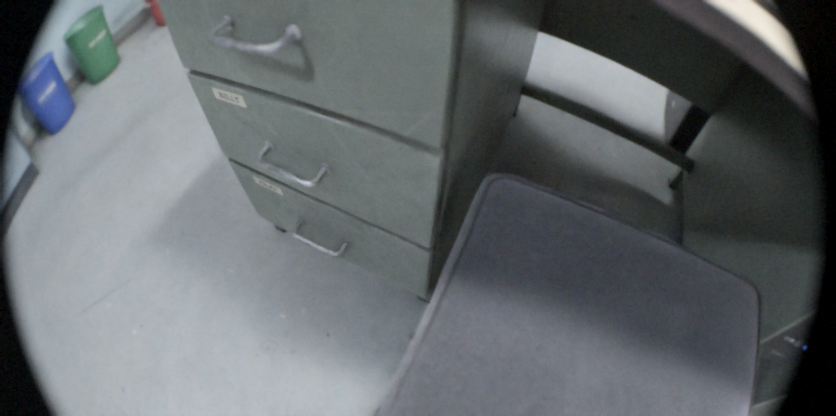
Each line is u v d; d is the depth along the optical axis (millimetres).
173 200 953
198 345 745
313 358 751
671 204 968
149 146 1068
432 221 481
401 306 818
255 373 724
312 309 809
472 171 614
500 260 369
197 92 496
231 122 520
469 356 319
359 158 443
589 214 402
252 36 346
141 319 761
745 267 469
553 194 428
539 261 365
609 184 999
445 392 305
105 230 892
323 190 554
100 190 972
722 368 294
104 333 724
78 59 1139
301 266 862
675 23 647
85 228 892
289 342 766
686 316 335
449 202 507
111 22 1388
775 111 440
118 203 945
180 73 1278
